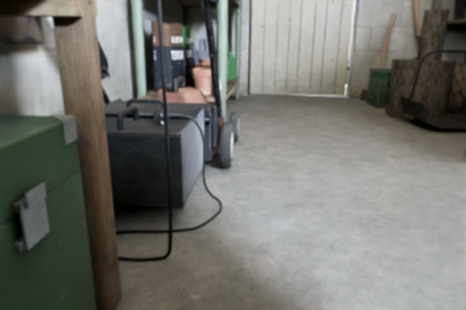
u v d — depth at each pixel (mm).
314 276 702
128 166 843
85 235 511
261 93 3222
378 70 2628
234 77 2665
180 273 703
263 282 681
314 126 2010
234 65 2642
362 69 3033
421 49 2259
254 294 648
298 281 686
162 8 2376
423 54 2249
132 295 639
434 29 2184
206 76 1810
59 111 1202
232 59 2609
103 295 593
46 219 396
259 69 3162
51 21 1139
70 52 482
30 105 1049
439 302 636
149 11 2110
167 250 780
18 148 360
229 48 3051
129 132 821
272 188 1129
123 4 1715
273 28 3057
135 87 1918
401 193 1110
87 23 475
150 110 1040
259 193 1089
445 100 2249
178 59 1956
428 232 878
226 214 951
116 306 609
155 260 744
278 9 3012
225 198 1049
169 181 697
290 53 3107
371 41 2962
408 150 1575
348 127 2001
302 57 3111
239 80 2889
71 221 470
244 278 692
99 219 552
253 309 611
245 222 910
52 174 422
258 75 3177
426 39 2220
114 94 1651
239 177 1217
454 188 1157
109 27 1566
